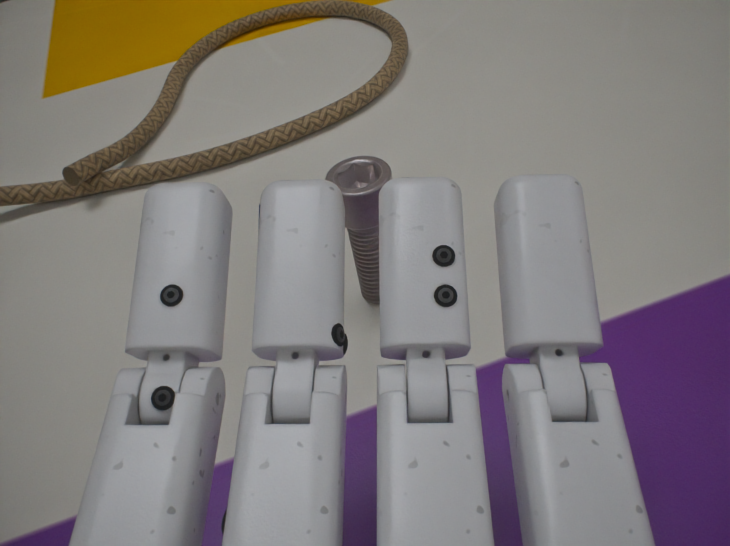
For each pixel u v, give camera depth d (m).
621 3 0.313
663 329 0.171
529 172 0.228
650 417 0.153
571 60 0.280
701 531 0.133
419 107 0.271
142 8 0.407
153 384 0.093
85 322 0.206
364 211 0.161
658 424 0.151
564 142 0.238
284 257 0.098
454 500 0.080
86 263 0.228
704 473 0.141
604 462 0.082
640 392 0.158
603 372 0.092
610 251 0.194
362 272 0.183
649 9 0.304
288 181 0.103
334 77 0.301
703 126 0.232
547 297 0.094
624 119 0.242
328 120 0.265
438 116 0.263
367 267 0.181
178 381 0.093
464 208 0.219
